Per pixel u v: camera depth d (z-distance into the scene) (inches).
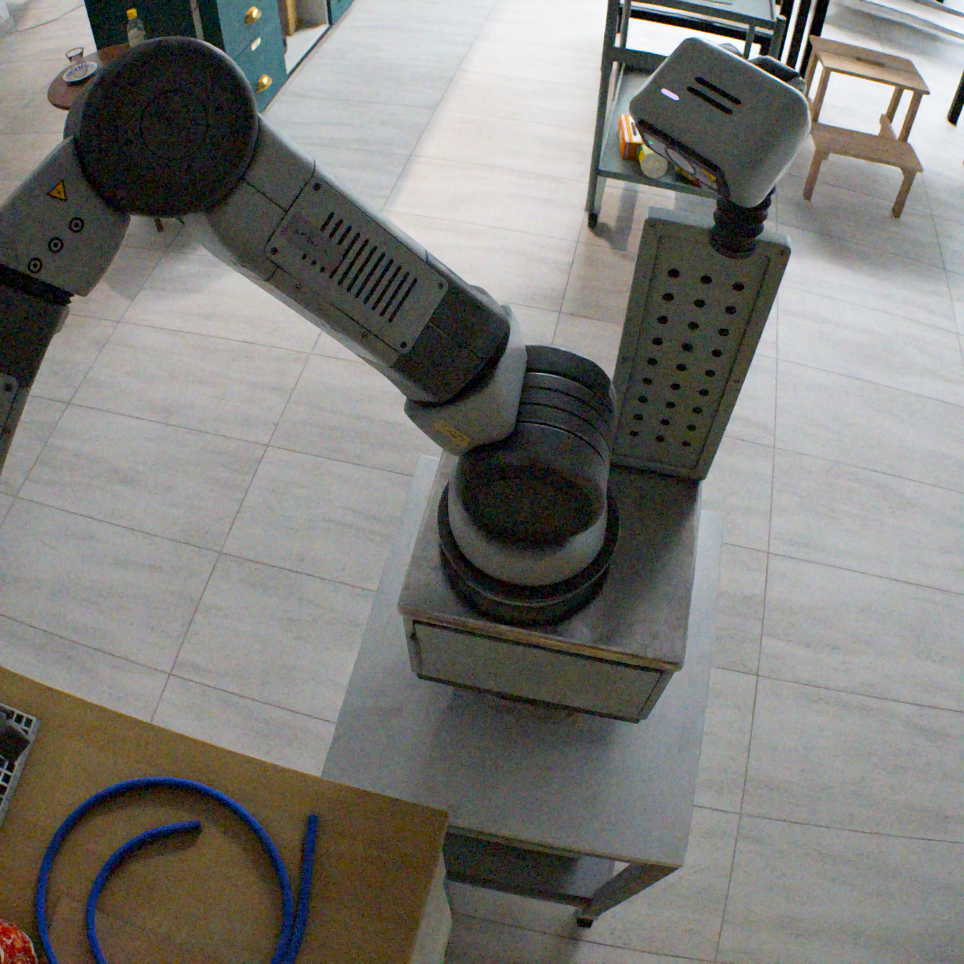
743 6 71.15
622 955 56.25
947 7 137.65
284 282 18.43
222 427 82.04
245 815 28.15
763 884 58.76
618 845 33.44
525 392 24.24
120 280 94.03
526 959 56.25
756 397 84.33
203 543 75.00
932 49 134.94
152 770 29.24
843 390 85.10
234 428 81.96
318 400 83.79
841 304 92.22
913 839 59.83
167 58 14.73
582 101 114.08
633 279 24.46
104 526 75.87
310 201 17.93
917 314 91.93
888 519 76.48
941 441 81.67
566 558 26.72
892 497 77.84
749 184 16.52
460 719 36.51
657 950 56.36
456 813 34.25
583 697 32.08
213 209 16.85
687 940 56.67
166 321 90.08
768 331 89.44
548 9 131.61
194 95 15.29
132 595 72.07
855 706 66.48
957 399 84.89
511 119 111.04
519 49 122.77
